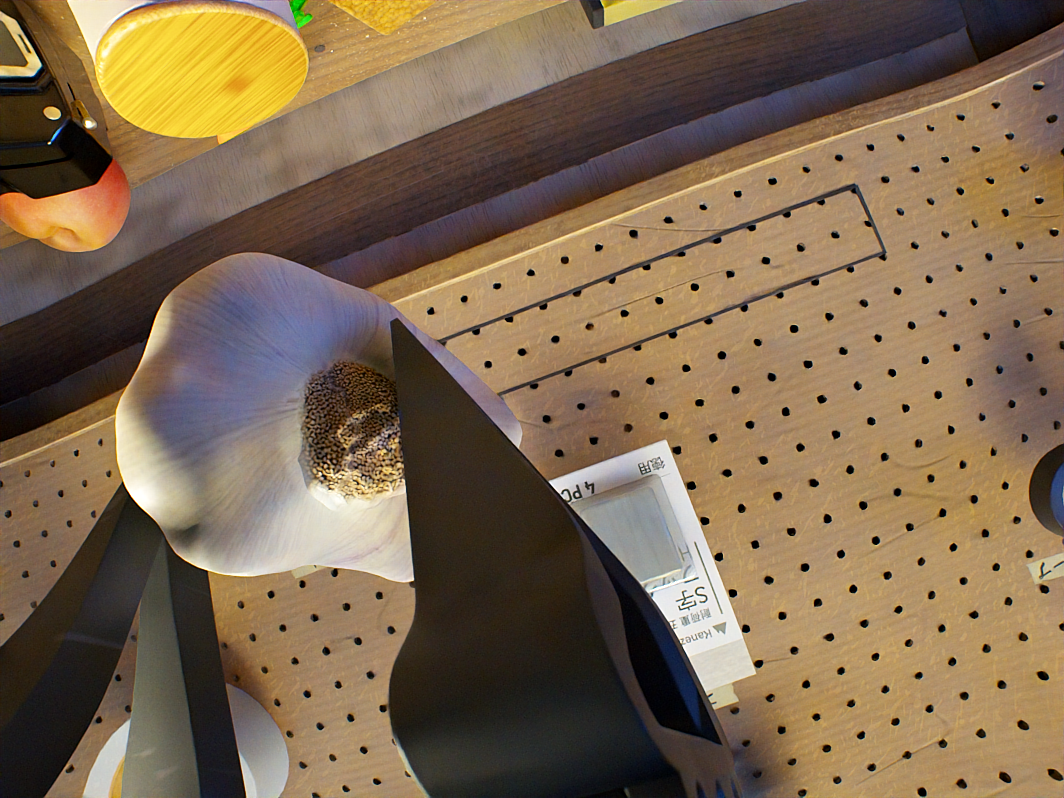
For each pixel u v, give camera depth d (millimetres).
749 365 417
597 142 468
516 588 57
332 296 106
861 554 404
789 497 410
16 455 457
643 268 462
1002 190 407
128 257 501
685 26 468
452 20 451
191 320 95
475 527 68
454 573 65
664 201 426
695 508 415
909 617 399
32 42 295
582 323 428
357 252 482
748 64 461
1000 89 410
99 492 455
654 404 421
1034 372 399
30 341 505
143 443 87
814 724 401
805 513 409
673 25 469
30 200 376
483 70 481
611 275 428
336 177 486
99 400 453
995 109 410
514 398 430
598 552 89
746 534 412
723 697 407
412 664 54
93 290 501
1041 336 399
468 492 72
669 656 84
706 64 464
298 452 98
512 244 429
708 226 424
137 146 449
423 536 71
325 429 98
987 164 408
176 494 89
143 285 497
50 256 508
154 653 107
